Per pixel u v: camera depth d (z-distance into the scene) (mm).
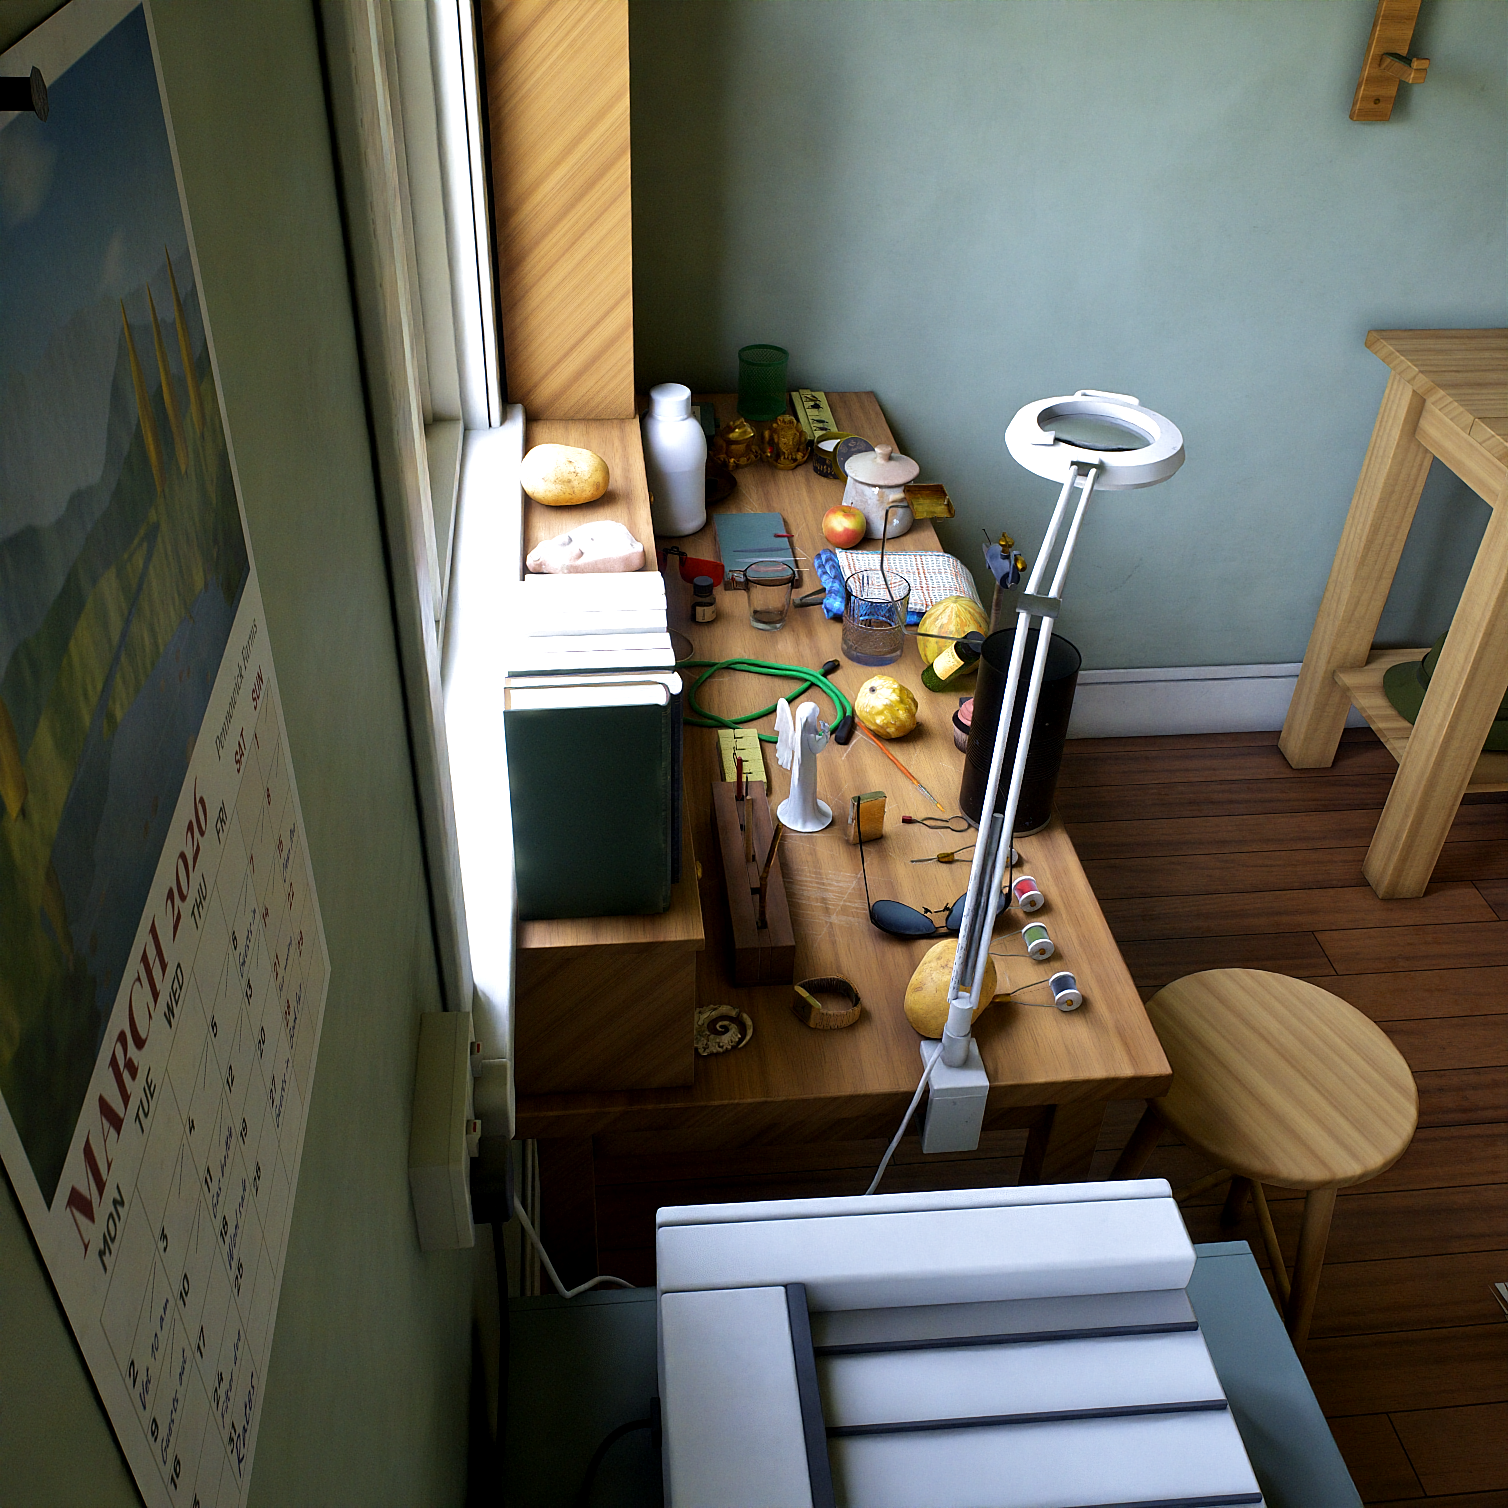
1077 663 1513
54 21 311
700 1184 2136
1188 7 2246
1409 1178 2182
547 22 1673
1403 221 2483
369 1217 672
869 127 2300
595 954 1178
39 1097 279
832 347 2506
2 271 277
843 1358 969
